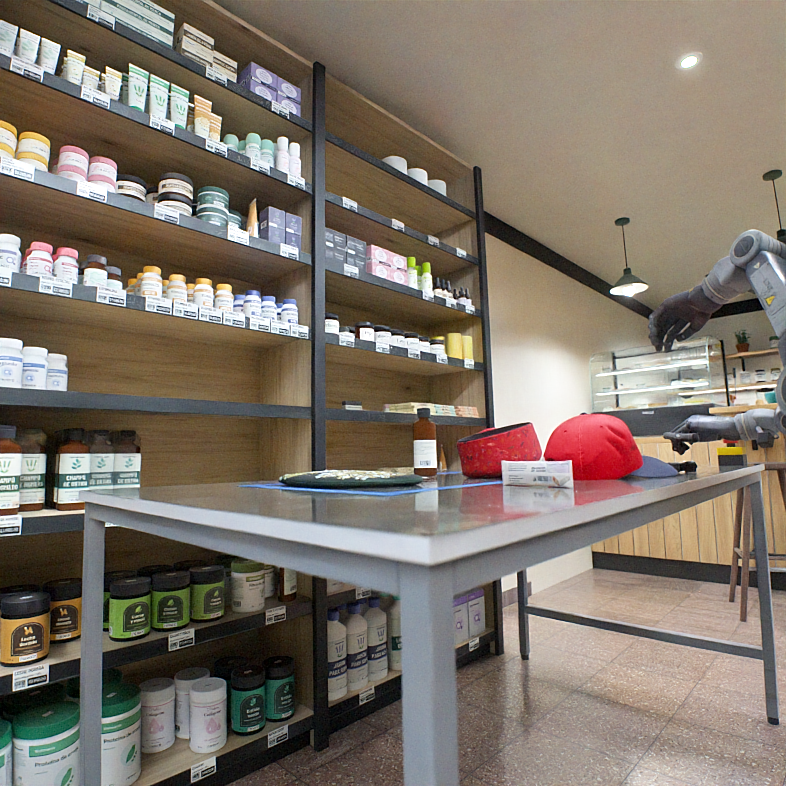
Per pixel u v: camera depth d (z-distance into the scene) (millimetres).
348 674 1561
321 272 1592
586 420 1029
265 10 1579
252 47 1585
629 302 4675
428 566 376
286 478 1055
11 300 1143
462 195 2391
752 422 1035
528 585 2894
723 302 915
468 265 2320
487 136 2274
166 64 1349
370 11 1596
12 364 1019
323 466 1515
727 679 1733
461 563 404
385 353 1780
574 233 3323
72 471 1116
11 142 1056
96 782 899
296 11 1587
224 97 1491
